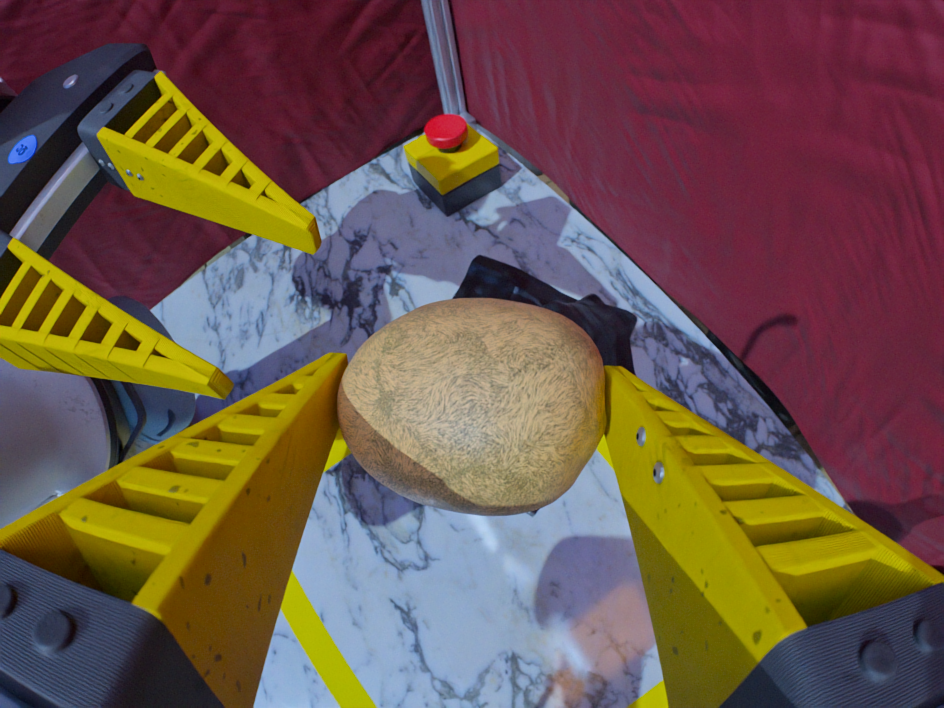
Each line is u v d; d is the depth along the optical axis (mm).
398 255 460
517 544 337
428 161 437
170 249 449
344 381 85
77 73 100
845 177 191
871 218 190
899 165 156
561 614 311
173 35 291
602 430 86
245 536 50
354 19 381
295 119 429
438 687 297
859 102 157
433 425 72
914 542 243
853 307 235
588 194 427
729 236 301
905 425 221
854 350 249
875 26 122
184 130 104
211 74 341
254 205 98
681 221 334
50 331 79
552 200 467
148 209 399
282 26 343
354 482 372
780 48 175
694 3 199
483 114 506
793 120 199
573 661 295
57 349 78
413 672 304
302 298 454
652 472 67
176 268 470
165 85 103
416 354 77
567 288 422
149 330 84
